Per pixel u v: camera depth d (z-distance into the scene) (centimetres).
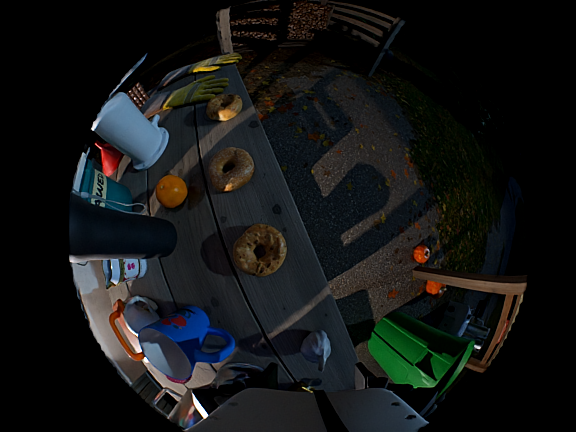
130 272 14.9
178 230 21.4
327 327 23.0
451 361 31.0
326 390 21.1
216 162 21.3
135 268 16.2
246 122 25.3
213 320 20.5
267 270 20.4
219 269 21.8
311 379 21.2
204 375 18.1
